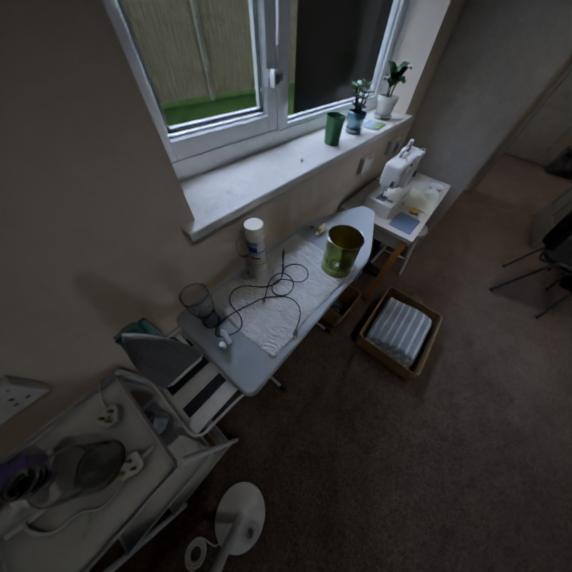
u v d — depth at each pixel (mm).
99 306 499
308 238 920
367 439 1203
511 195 3169
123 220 437
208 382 560
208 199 636
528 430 1288
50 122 297
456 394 1385
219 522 959
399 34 1173
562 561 973
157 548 914
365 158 1215
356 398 1329
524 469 1170
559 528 1038
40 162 310
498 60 1185
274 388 1331
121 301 537
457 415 1310
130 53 454
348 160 1105
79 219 381
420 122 1566
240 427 1196
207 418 511
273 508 1011
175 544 924
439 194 1508
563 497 1110
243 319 659
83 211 379
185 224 557
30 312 401
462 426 1276
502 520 1041
